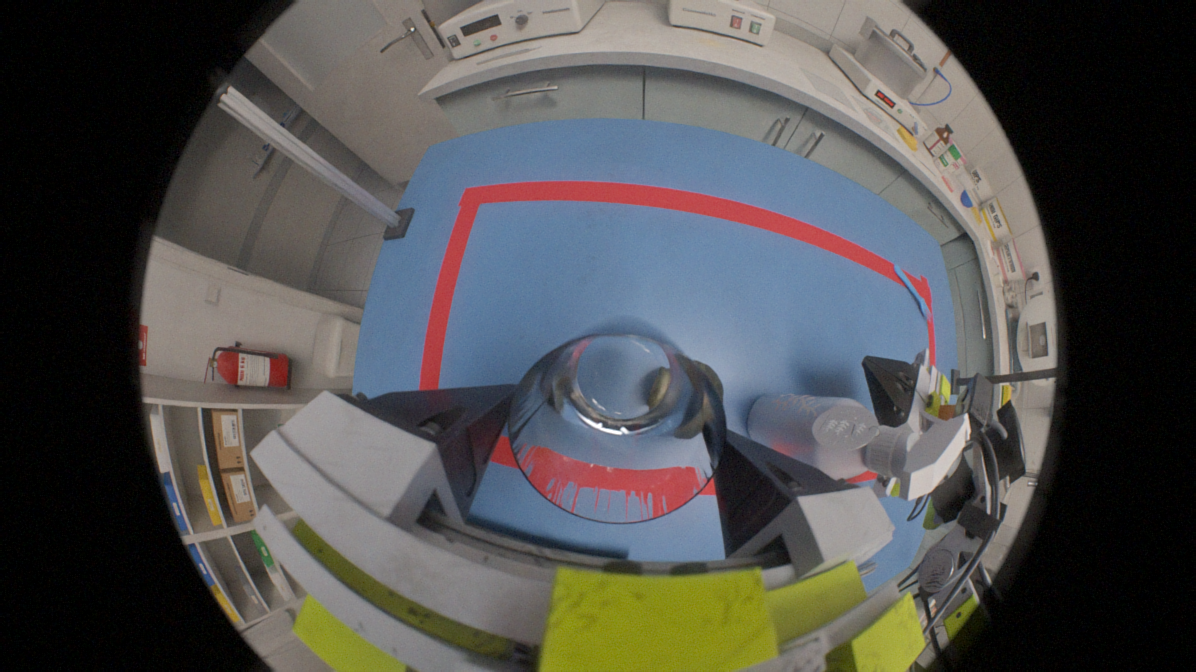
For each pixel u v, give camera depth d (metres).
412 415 0.056
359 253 1.389
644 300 0.301
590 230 0.319
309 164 0.139
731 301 0.290
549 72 0.336
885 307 0.259
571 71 0.334
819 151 0.358
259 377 0.441
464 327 0.321
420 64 0.410
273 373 0.519
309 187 1.069
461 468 0.061
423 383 0.319
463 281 0.330
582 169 0.334
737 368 0.280
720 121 0.401
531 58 0.283
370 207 0.279
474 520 0.288
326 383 0.943
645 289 0.302
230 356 0.287
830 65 0.235
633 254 0.309
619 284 0.306
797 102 0.267
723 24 0.223
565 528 0.277
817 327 0.273
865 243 0.274
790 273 0.285
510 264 0.325
